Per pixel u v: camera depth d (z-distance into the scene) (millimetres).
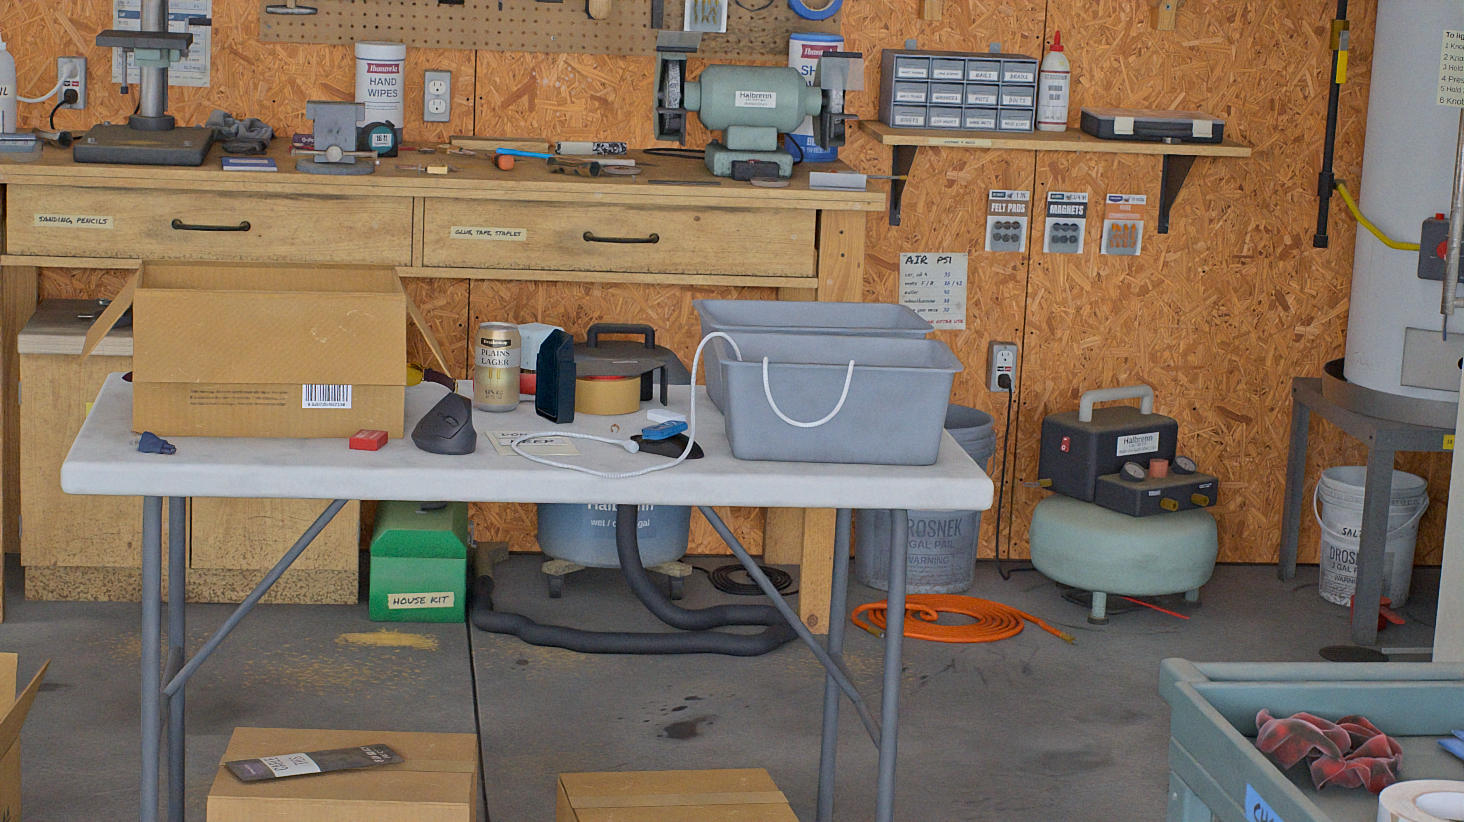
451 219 5301
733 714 5028
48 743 4694
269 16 5735
